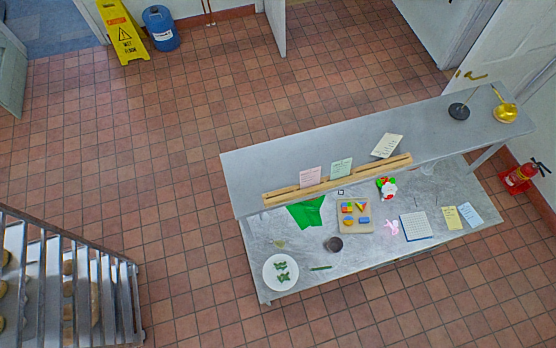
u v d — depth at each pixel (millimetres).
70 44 3432
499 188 2664
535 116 2381
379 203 1640
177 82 3187
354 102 3068
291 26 3543
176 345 2155
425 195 1659
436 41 3201
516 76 2210
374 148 1217
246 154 1208
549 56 2081
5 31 3116
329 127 1261
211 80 3196
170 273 2366
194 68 3269
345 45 3409
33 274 1492
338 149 1216
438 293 2297
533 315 2229
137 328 2070
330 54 3351
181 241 2473
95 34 3286
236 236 2490
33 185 2688
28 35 3496
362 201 1635
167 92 3130
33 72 3254
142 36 3436
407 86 3156
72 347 1566
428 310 2247
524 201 2611
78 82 3193
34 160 2796
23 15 3642
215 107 3046
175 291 2310
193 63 3300
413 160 1195
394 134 1221
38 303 1332
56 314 1417
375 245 1544
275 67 3271
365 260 1512
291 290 1454
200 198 2632
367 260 1512
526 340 2160
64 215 2569
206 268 2382
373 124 1267
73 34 3500
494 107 1304
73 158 2803
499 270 2367
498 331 2186
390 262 2180
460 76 1963
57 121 2981
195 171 2743
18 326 1169
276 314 2240
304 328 2200
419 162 1191
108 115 3010
